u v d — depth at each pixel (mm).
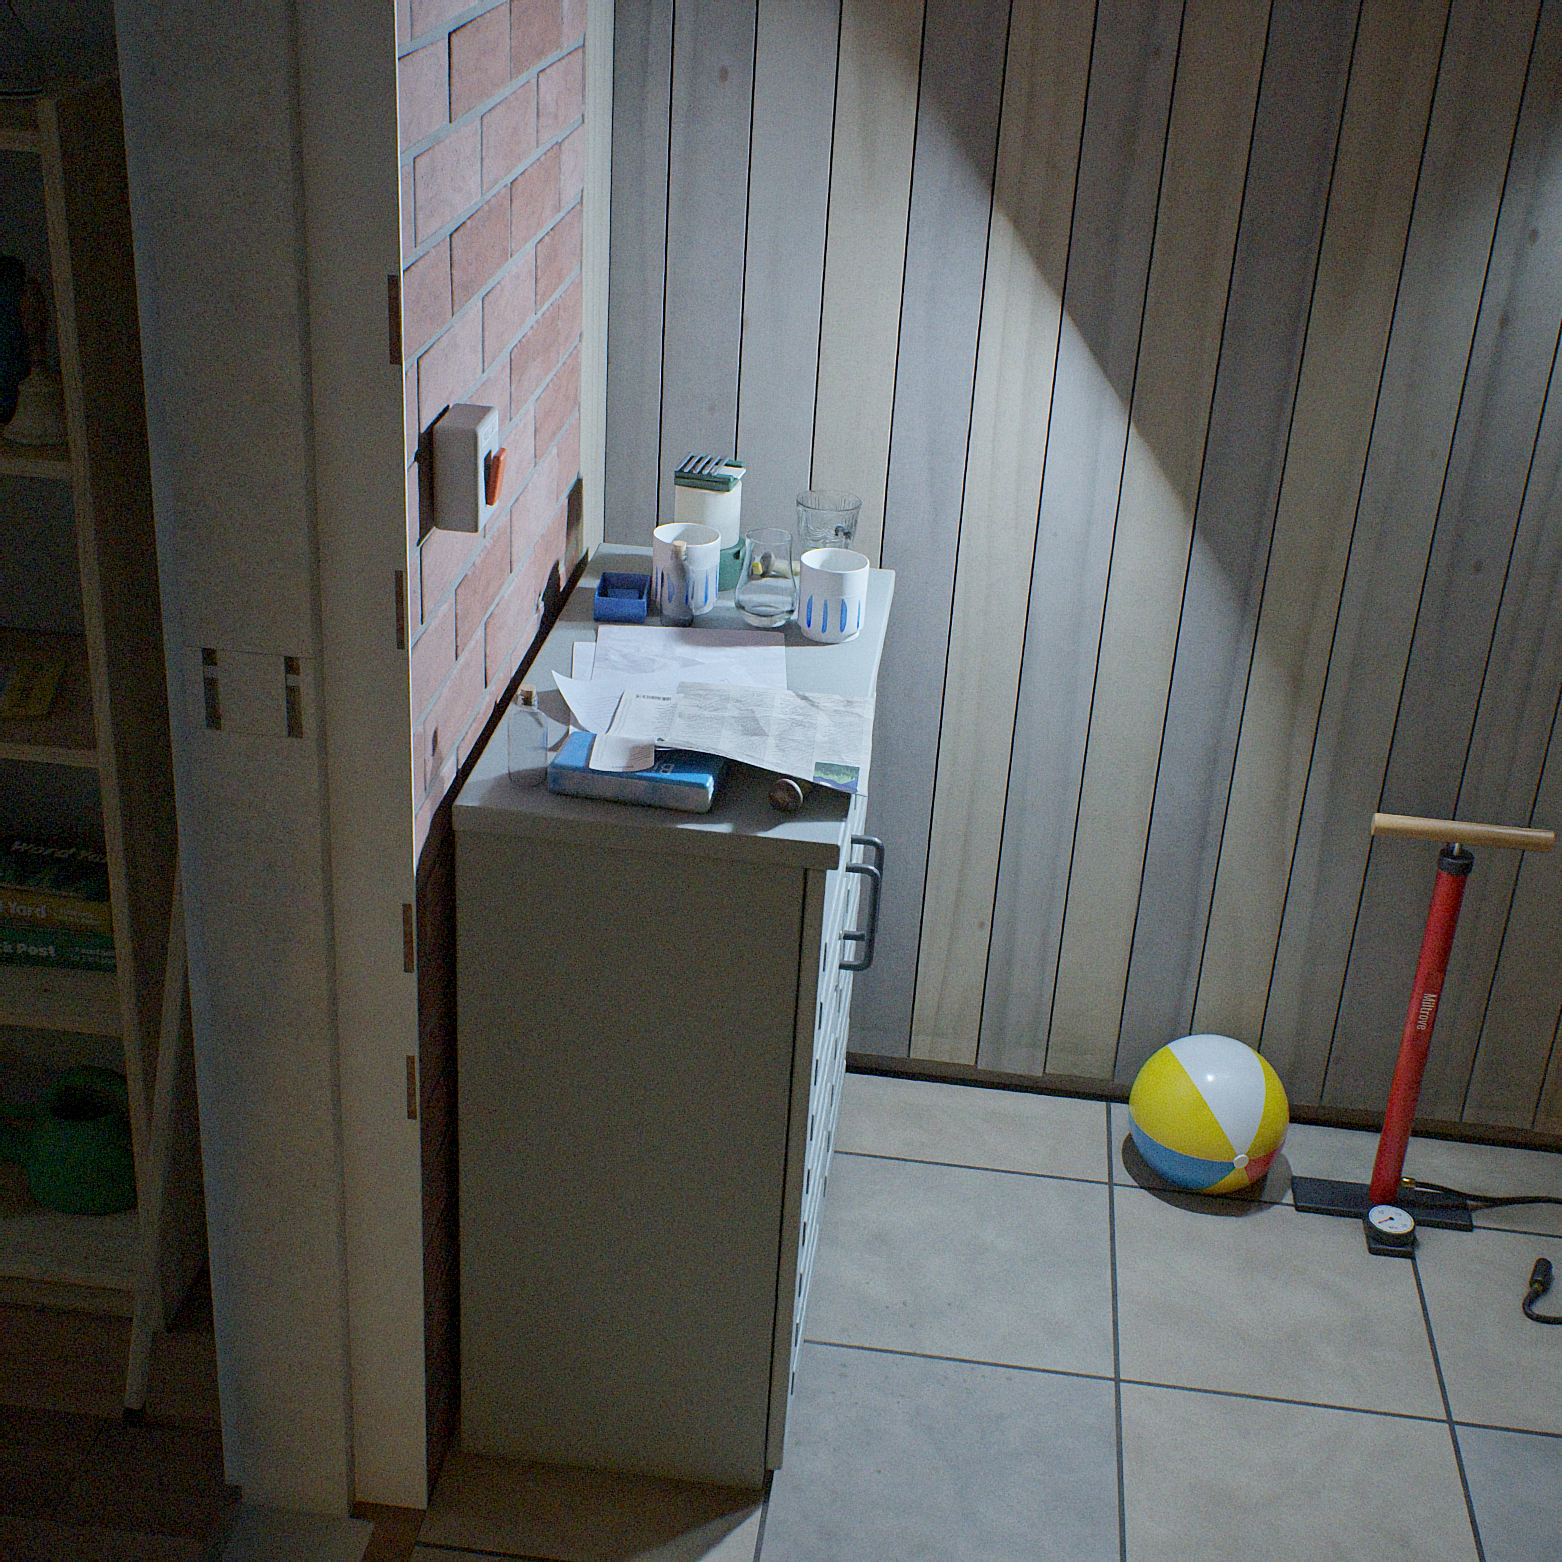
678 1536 2412
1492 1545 2471
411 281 1854
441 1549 2377
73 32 2313
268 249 1793
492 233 2127
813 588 2516
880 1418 2595
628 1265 2361
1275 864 3016
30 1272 2649
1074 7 2564
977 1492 2496
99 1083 2686
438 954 2215
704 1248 2339
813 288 2743
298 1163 2202
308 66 1755
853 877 2669
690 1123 2271
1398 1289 2866
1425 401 2716
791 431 2827
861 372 2783
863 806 2804
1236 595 2852
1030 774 2999
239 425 1863
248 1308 2293
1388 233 2633
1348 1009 3102
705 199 2710
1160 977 3114
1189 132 2609
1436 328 2675
